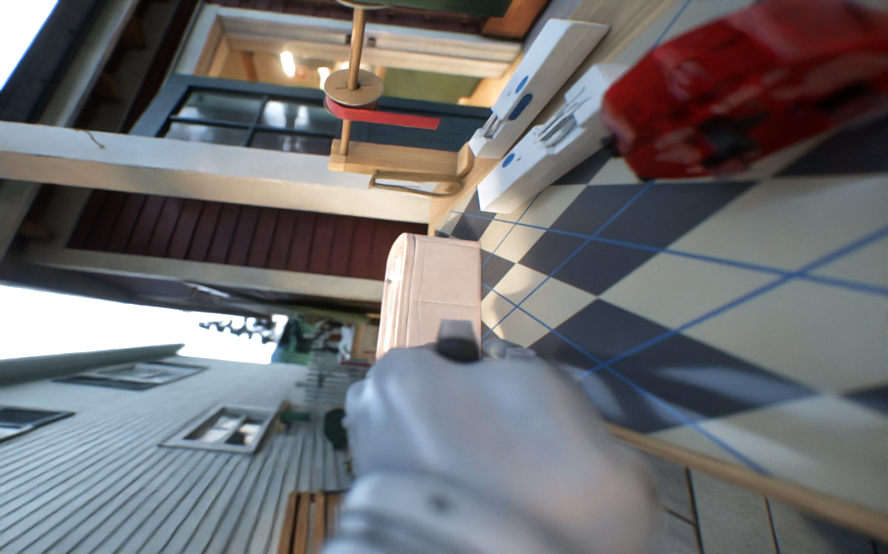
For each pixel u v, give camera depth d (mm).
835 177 76
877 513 63
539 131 167
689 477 515
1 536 1002
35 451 1576
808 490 72
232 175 509
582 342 140
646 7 140
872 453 64
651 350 111
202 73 1293
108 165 515
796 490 74
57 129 522
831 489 68
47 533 1036
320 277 1000
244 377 4216
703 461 92
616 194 136
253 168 514
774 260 84
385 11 1404
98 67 979
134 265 988
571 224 160
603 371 127
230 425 2480
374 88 241
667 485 540
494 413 62
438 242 252
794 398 76
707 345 95
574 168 165
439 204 395
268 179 510
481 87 1747
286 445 2000
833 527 369
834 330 72
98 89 1116
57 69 939
